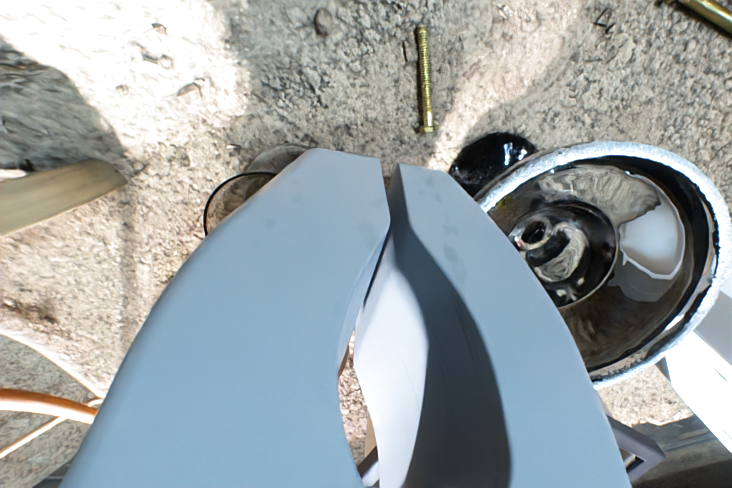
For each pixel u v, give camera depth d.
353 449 0.410
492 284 0.070
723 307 0.205
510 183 0.137
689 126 0.277
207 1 0.192
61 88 0.212
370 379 0.119
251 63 0.230
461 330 0.067
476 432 0.062
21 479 0.903
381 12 0.227
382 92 0.254
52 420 0.615
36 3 0.169
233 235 0.062
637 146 0.134
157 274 0.304
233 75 0.234
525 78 0.255
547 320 0.067
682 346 0.219
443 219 0.081
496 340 0.062
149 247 0.293
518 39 0.245
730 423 0.204
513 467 0.051
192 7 0.191
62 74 0.206
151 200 0.277
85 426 0.971
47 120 0.225
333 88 0.251
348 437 0.401
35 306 0.310
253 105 0.252
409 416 0.095
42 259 0.293
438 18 0.237
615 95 0.264
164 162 0.266
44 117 0.224
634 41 0.250
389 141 0.268
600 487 0.053
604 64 0.255
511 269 0.074
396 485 0.102
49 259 0.293
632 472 0.286
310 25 0.222
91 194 0.240
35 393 0.251
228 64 0.225
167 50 0.208
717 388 0.200
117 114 0.232
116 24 0.186
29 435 0.626
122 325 0.322
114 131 0.242
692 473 1.898
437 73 0.251
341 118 0.259
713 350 0.188
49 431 0.922
